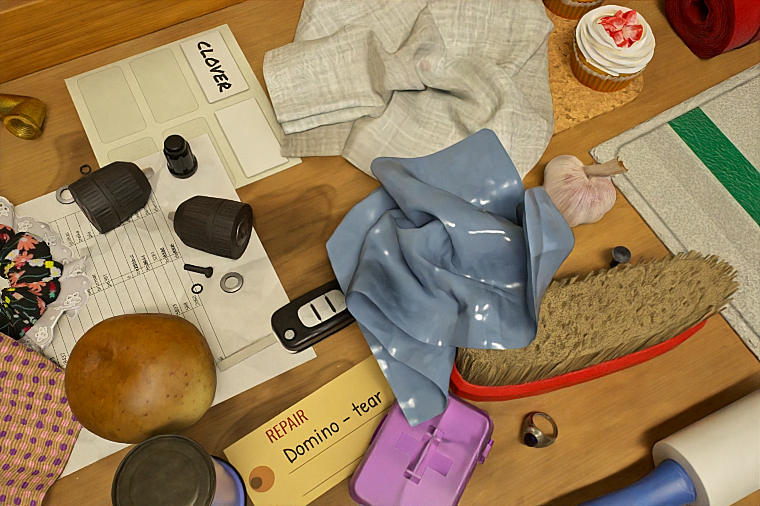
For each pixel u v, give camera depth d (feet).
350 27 1.927
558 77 2.019
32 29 1.848
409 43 1.847
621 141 1.935
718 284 1.525
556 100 1.984
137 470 1.243
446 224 1.436
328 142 1.902
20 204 1.789
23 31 1.840
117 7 1.915
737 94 2.021
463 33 2.026
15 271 1.652
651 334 1.483
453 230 1.436
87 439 1.550
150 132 1.899
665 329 1.495
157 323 1.448
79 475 1.522
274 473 1.538
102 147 1.873
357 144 1.845
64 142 1.878
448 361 1.477
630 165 1.903
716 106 2.000
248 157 1.875
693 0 2.018
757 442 1.443
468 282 1.426
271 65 1.941
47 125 1.899
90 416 1.390
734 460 1.426
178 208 1.684
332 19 2.050
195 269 1.711
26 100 1.847
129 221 1.781
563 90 2.000
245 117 1.929
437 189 1.511
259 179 1.850
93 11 1.890
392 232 1.555
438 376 1.452
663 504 1.442
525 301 1.478
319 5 2.043
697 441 1.456
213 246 1.657
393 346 1.484
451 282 1.421
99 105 1.930
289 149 1.887
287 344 1.605
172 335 1.435
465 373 1.538
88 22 1.911
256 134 1.907
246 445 1.560
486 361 1.443
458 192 1.621
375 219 1.617
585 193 1.728
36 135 1.855
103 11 1.904
